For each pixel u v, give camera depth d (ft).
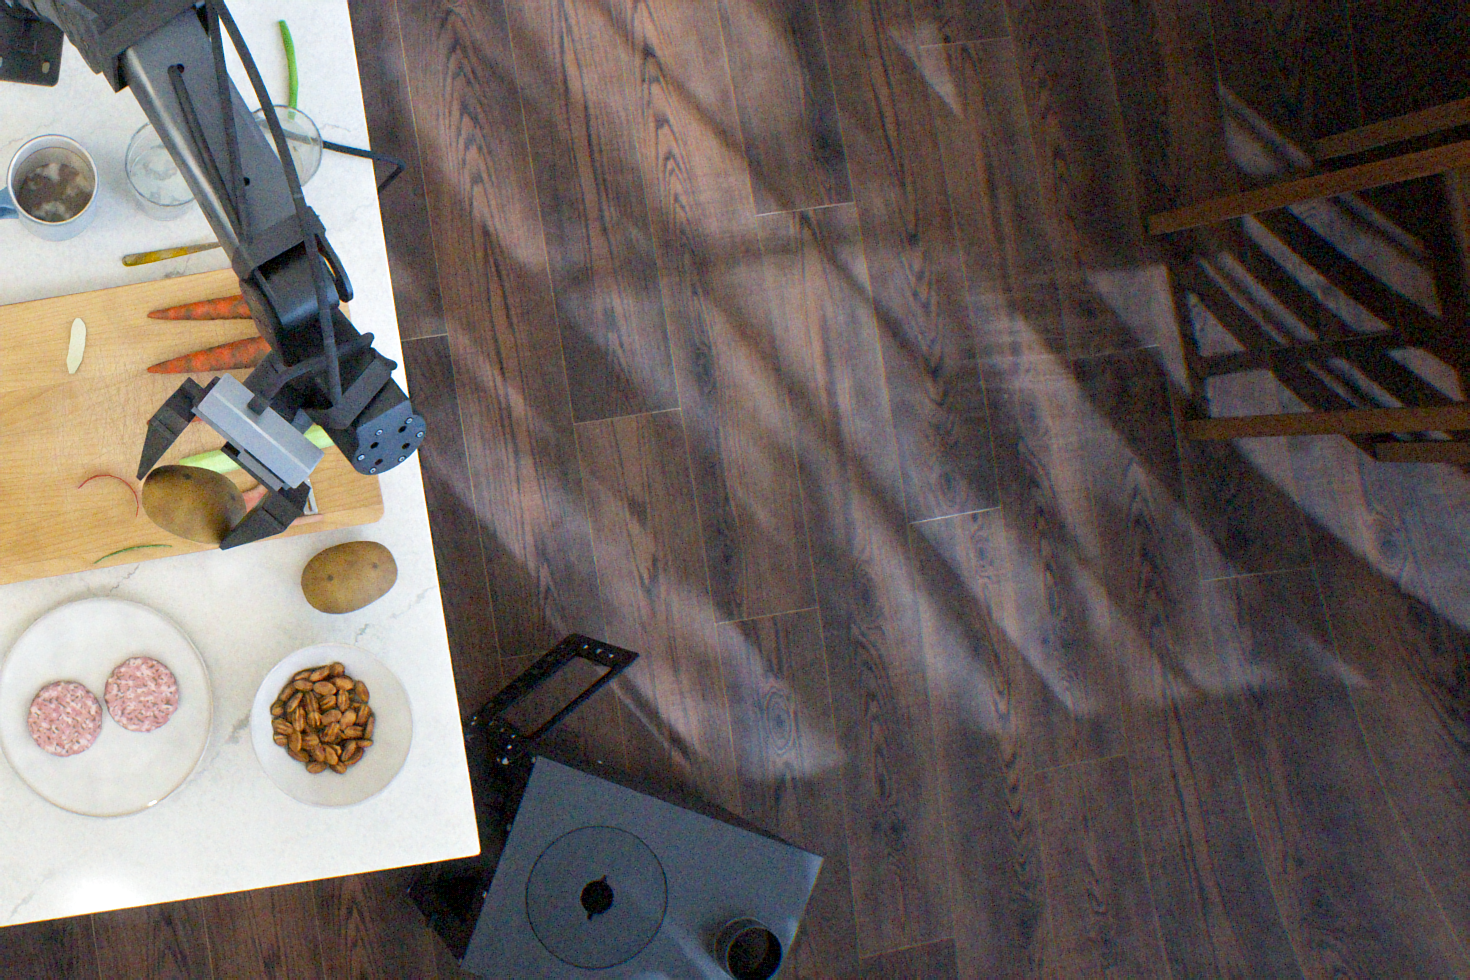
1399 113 7.422
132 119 4.403
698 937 6.161
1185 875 7.287
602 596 7.343
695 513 7.357
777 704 7.323
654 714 7.322
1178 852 7.291
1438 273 7.393
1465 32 7.434
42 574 4.261
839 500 7.358
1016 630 7.333
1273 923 7.279
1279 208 7.407
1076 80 7.432
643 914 6.165
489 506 7.359
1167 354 7.381
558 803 6.182
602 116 7.426
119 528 4.271
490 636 7.337
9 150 4.400
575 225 7.407
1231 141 7.419
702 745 7.317
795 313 7.390
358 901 7.293
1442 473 7.358
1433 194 7.407
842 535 7.352
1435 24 7.436
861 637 7.334
